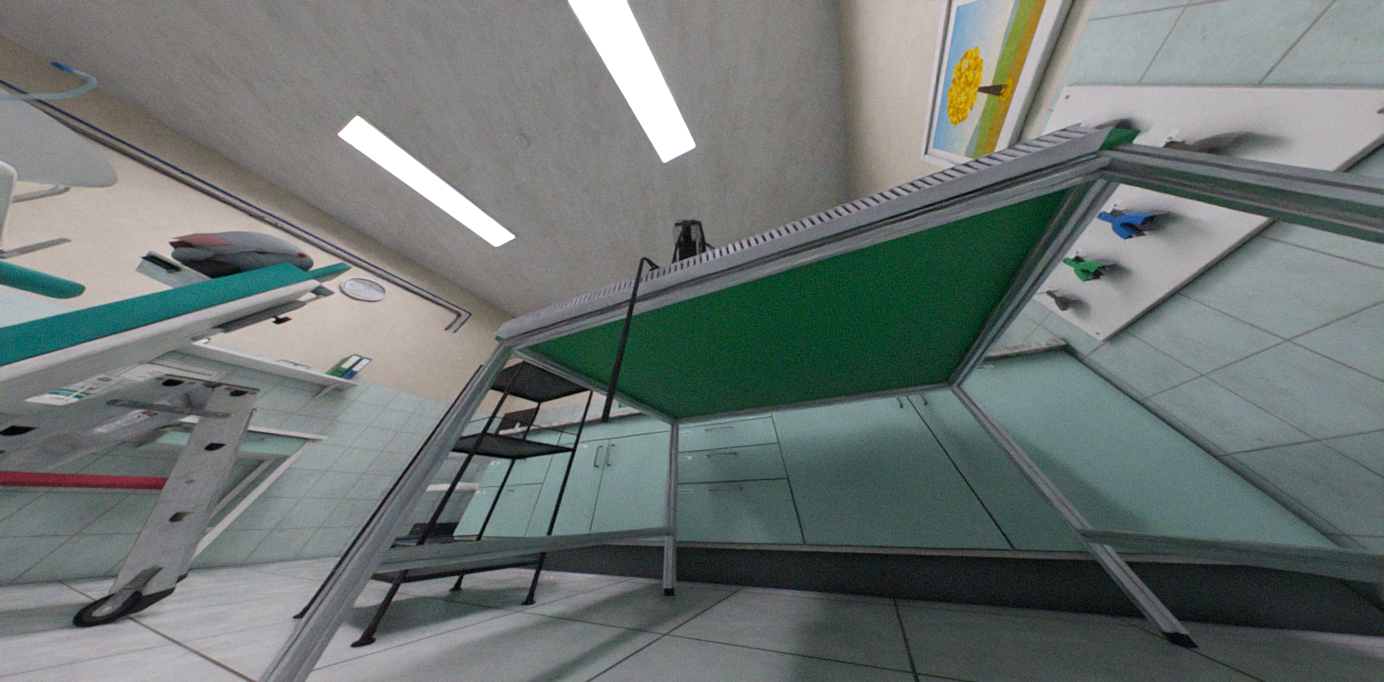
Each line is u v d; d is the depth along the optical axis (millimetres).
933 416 1034
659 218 2535
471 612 743
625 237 2705
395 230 2611
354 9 1472
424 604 816
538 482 1594
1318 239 477
